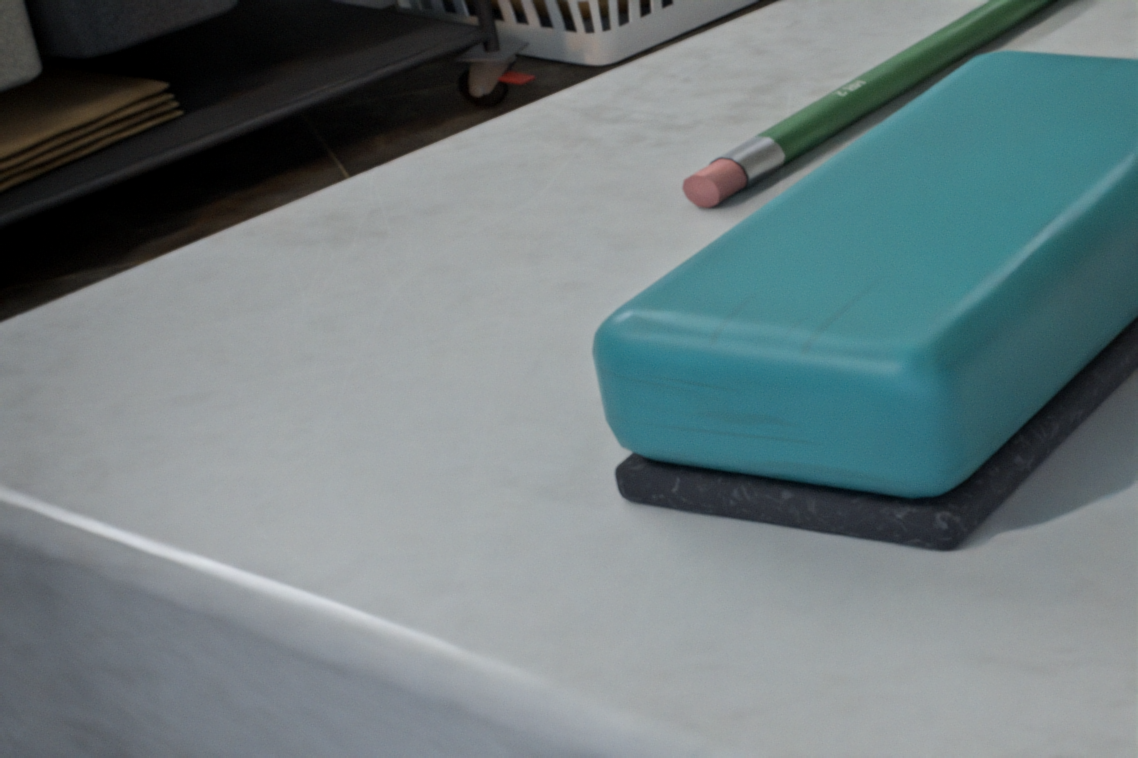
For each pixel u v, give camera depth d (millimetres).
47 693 405
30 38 2887
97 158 3010
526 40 3515
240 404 410
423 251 459
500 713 331
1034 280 358
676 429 356
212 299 448
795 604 342
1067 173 385
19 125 2982
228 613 360
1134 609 334
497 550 362
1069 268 364
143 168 2988
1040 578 342
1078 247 367
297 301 444
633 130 503
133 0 2966
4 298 2949
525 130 508
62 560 380
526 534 365
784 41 542
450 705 337
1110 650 326
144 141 3048
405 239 464
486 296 439
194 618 365
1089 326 371
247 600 358
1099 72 422
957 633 332
